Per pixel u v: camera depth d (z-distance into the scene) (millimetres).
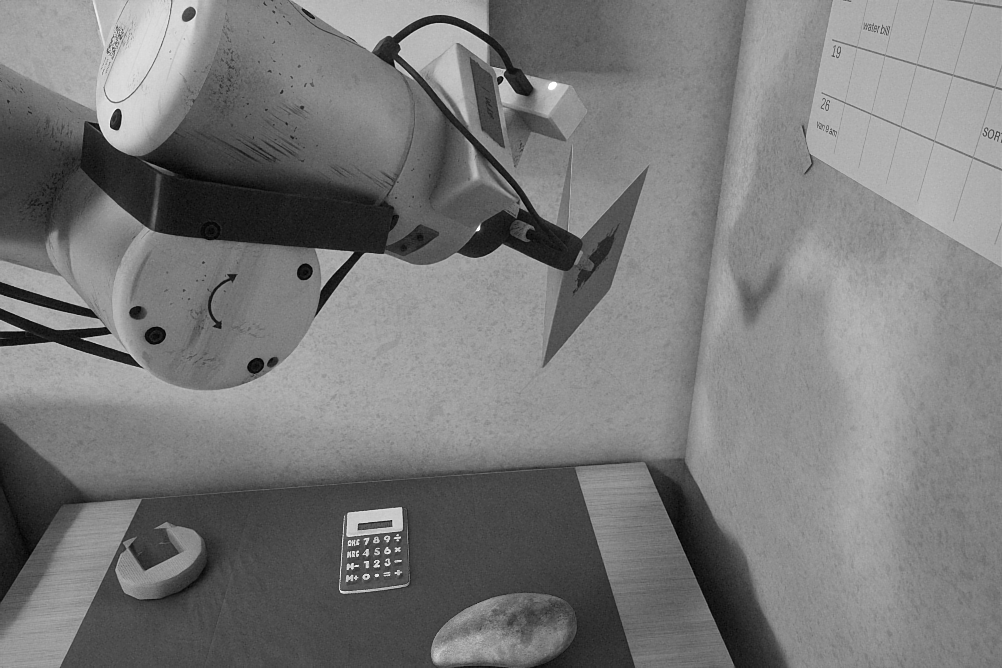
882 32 558
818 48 650
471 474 1020
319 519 944
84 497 989
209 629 798
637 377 990
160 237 329
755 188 786
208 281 347
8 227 397
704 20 790
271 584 851
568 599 828
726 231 868
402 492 987
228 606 825
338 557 886
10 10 724
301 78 339
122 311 332
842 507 651
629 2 774
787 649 774
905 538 565
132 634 794
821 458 681
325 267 875
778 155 732
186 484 996
